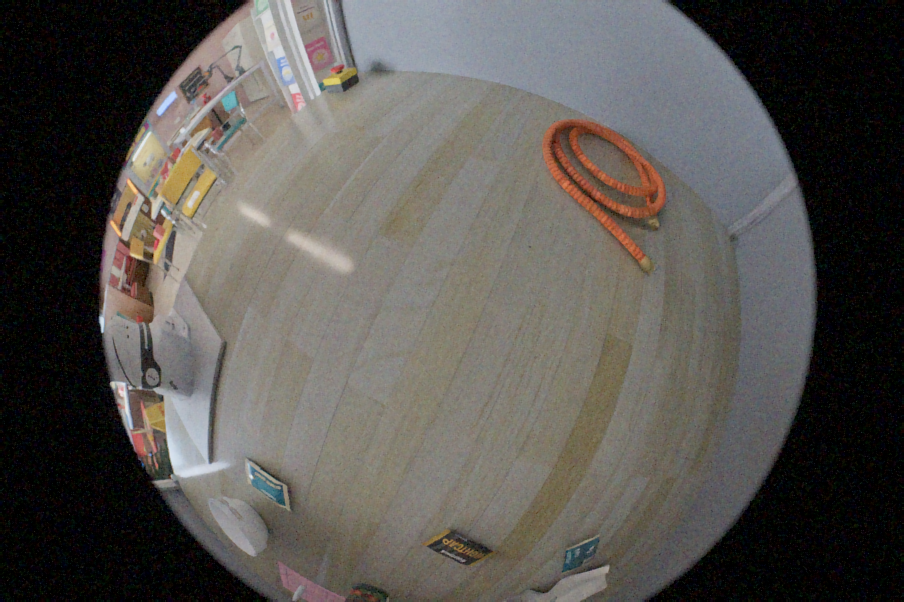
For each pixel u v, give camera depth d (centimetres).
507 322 25.7
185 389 17.7
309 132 35.8
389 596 11.5
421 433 22.3
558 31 21.1
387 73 43.4
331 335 24.9
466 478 20.8
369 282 26.7
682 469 18.2
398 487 20.2
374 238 28.3
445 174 31.2
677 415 21.7
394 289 26.5
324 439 21.4
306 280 26.7
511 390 23.7
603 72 25.7
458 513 19.3
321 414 22.3
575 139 32.8
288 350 24.2
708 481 14.2
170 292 102.2
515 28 24.2
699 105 15.3
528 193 30.5
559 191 30.9
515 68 35.1
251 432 20.4
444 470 21.1
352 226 28.8
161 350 13.3
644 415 22.2
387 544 17.1
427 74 42.2
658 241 29.5
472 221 29.0
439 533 18.2
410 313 25.8
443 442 22.1
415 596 12.4
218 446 18.2
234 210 30.6
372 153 32.7
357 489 19.8
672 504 15.7
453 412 23.1
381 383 23.7
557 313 26.0
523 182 31.1
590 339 25.2
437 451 21.8
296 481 19.1
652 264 25.7
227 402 21.1
